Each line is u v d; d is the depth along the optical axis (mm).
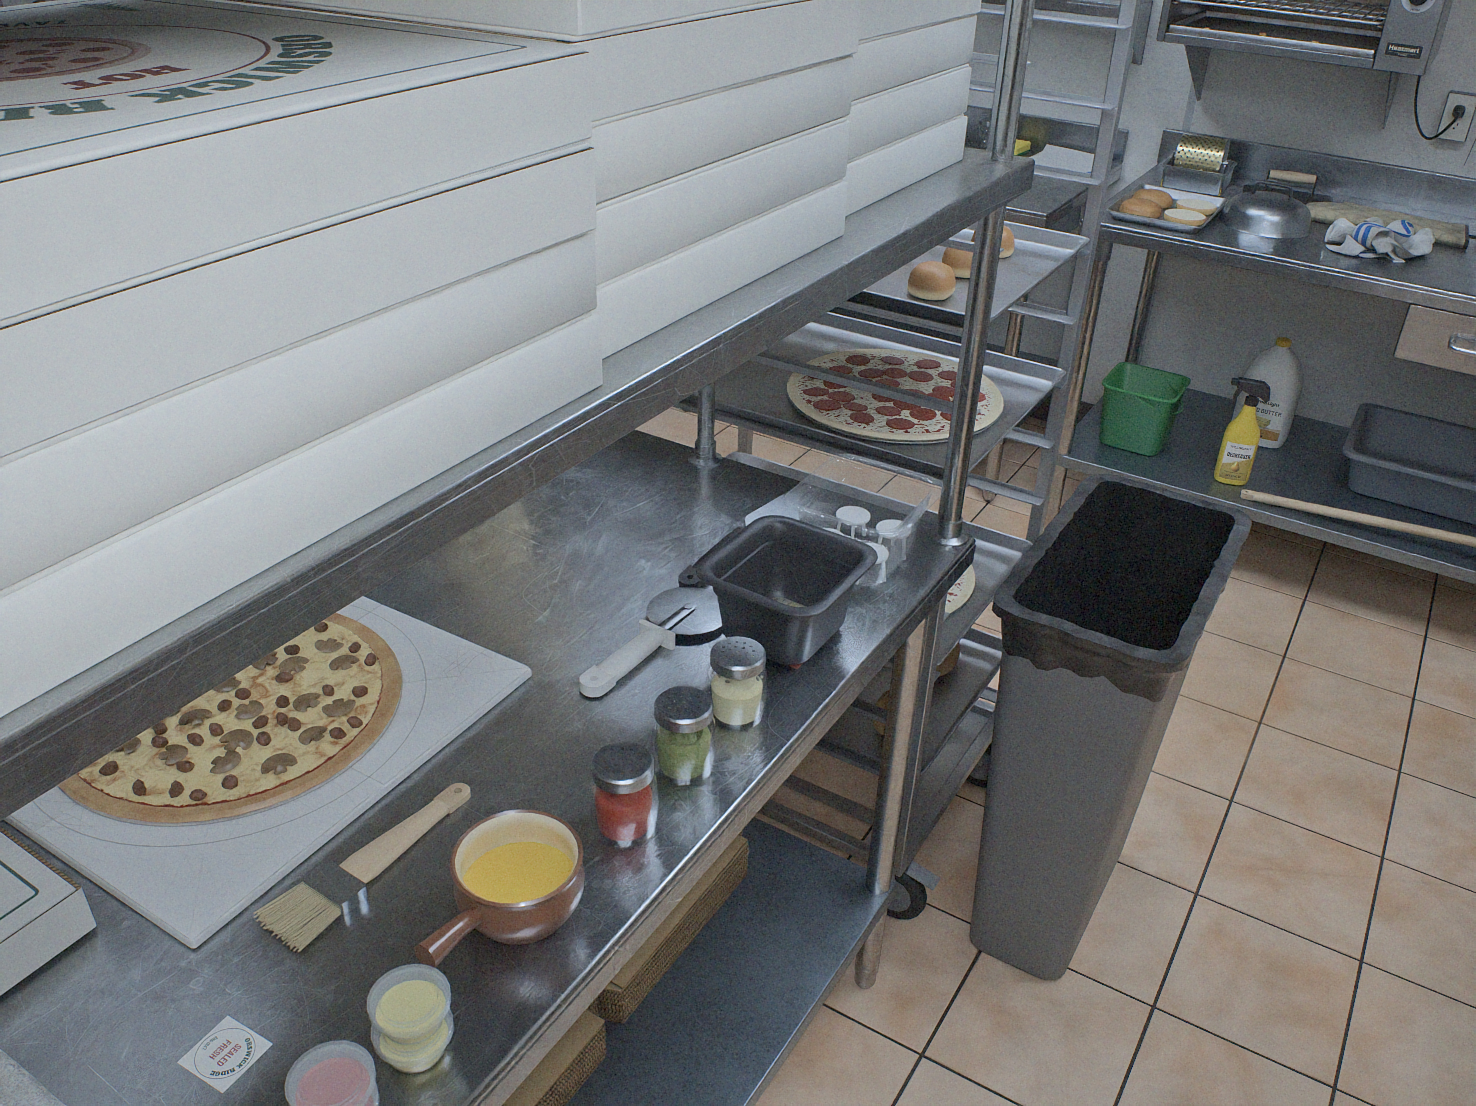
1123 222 2915
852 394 1920
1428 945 2156
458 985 958
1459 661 2925
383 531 610
